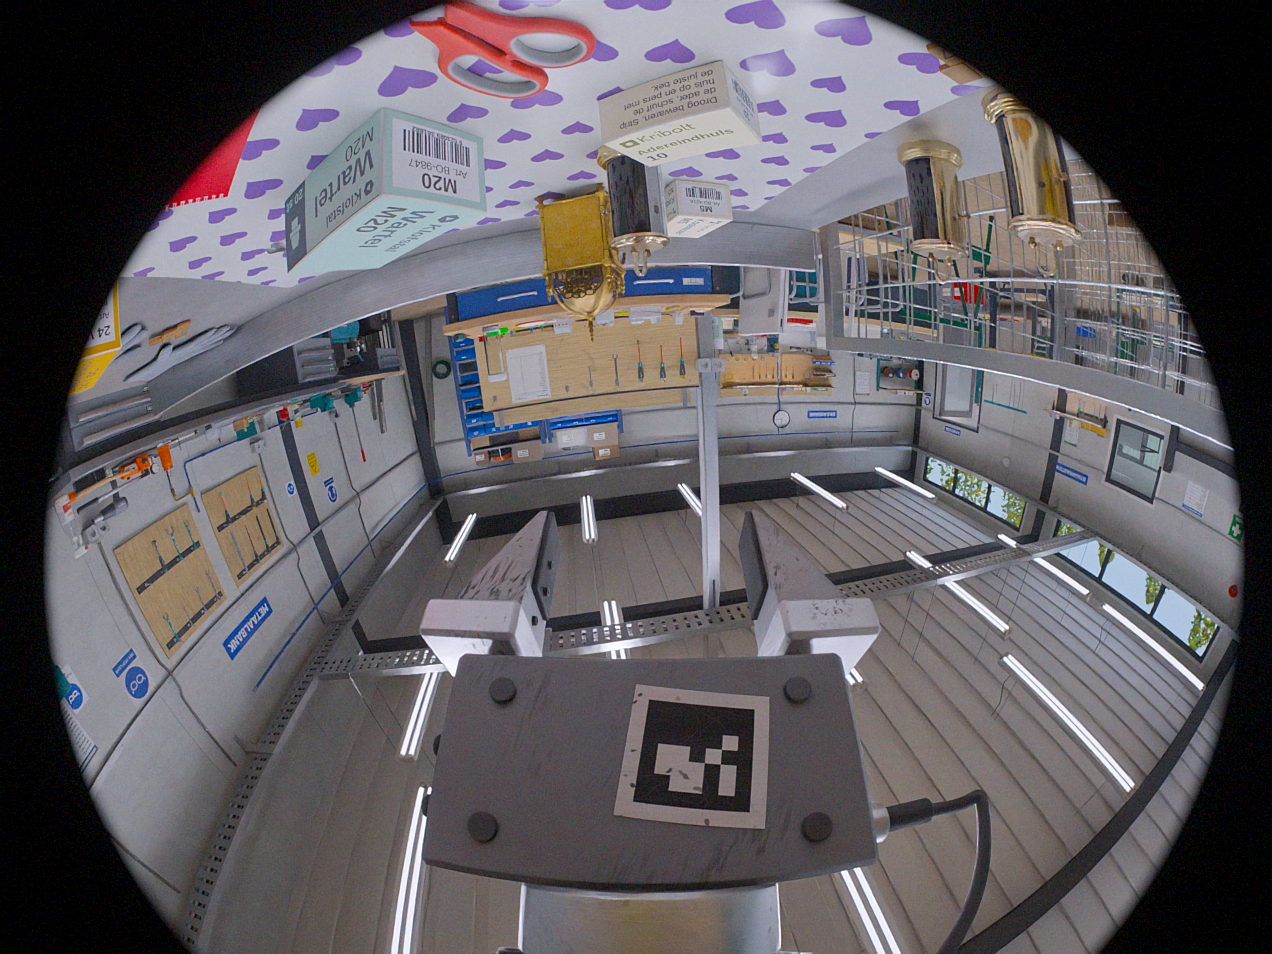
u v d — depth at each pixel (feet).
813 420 21.747
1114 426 9.313
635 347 6.994
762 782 0.243
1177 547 7.154
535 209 1.207
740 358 19.515
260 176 0.397
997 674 9.679
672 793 0.241
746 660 0.304
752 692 0.287
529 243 1.487
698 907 0.176
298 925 4.757
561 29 0.279
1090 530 11.169
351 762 9.104
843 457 23.048
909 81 0.340
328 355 7.570
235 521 6.617
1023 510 15.480
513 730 0.269
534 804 0.236
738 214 1.434
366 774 8.704
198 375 1.327
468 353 16.364
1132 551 9.399
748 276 6.221
